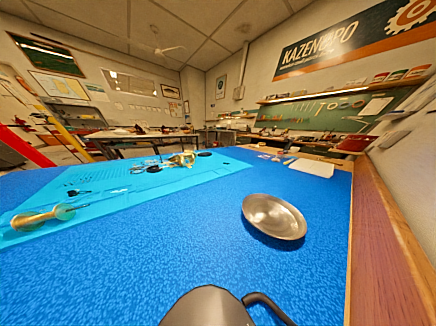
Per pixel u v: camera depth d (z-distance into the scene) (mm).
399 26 944
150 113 3210
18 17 1586
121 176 307
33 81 1923
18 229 132
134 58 2435
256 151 719
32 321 84
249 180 323
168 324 80
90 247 135
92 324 84
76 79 2155
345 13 1112
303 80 1540
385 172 278
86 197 218
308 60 1427
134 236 150
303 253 139
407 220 141
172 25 1616
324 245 150
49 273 111
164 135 1492
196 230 163
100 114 2625
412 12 888
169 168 377
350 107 1299
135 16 1503
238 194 254
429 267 87
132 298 98
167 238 150
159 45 2043
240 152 671
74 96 2257
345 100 1308
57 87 2085
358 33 1096
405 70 939
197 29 1664
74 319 86
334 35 1208
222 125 2856
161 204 212
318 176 373
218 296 94
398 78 977
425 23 868
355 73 1199
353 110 1291
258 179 332
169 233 157
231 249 140
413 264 89
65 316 87
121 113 2840
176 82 3141
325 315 93
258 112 2215
